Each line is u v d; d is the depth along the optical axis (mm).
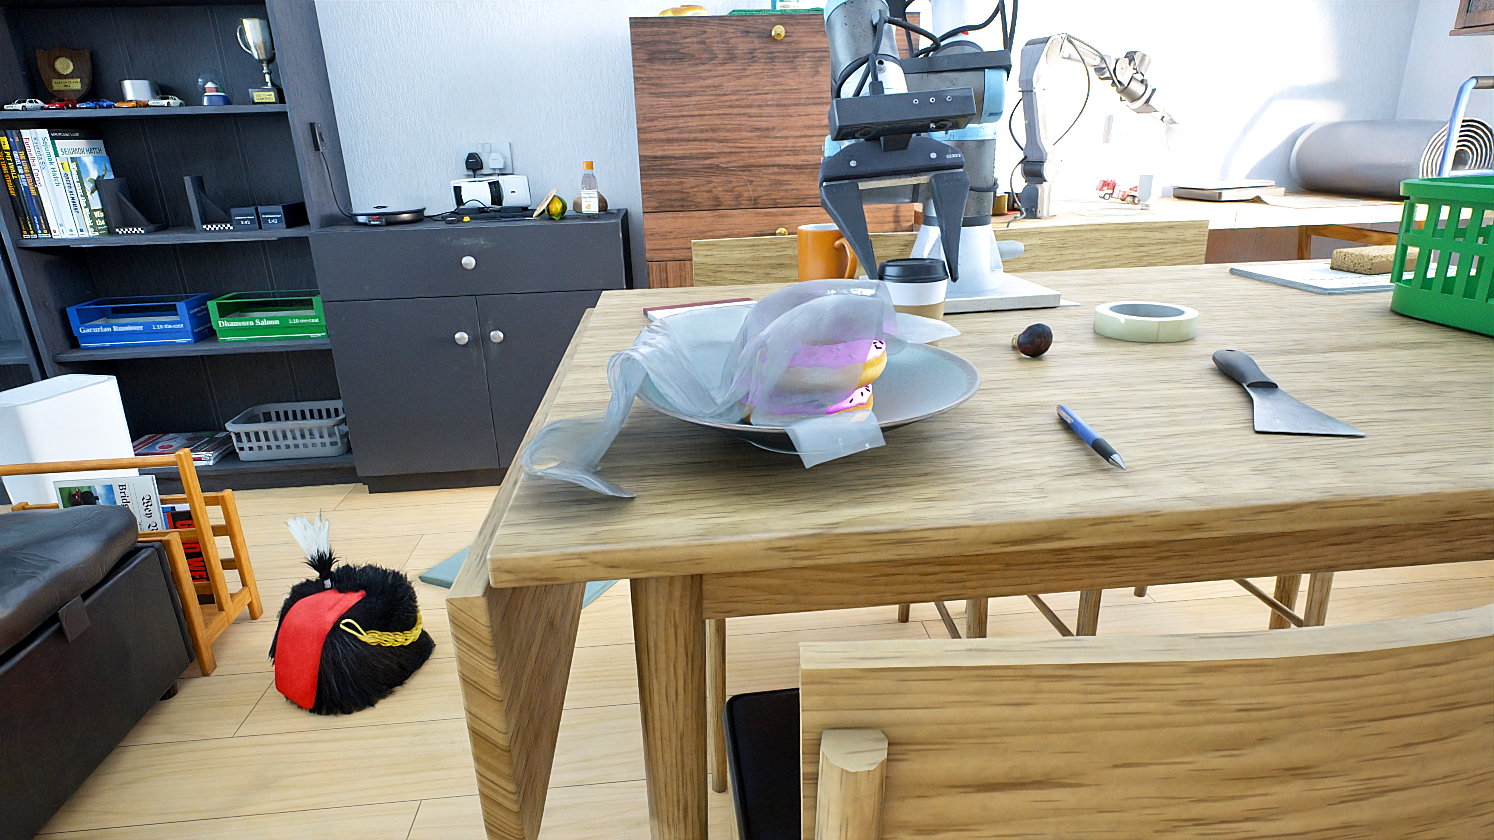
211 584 1668
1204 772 301
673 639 566
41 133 2155
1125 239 1531
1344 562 616
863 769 280
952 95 718
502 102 2452
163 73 2331
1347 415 650
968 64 860
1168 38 2570
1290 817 310
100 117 2207
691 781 612
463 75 2419
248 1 2242
